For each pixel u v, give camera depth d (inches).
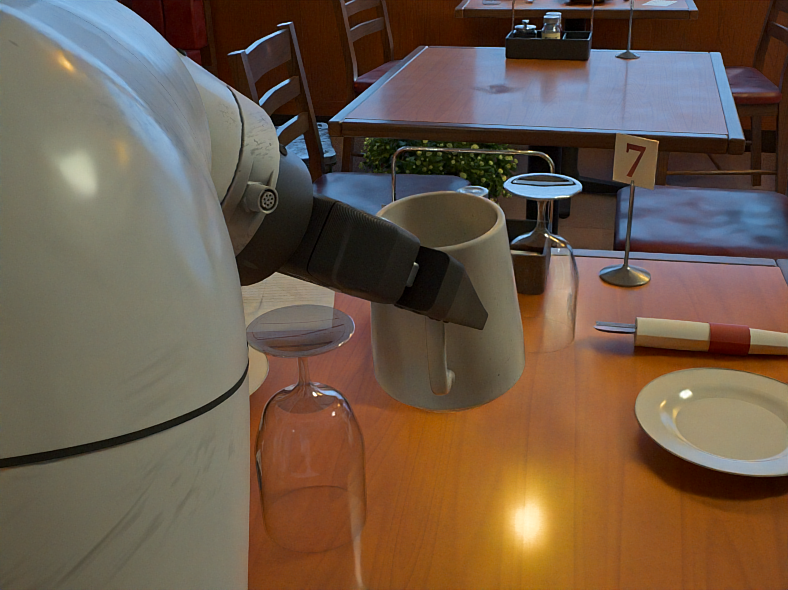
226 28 166.64
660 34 151.11
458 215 20.14
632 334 37.60
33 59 3.21
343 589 24.98
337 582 25.23
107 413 2.97
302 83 89.51
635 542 26.37
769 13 129.30
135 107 3.58
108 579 2.98
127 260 3.12
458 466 29.84
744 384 32.65
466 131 66.54
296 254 14.18
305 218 14.12
